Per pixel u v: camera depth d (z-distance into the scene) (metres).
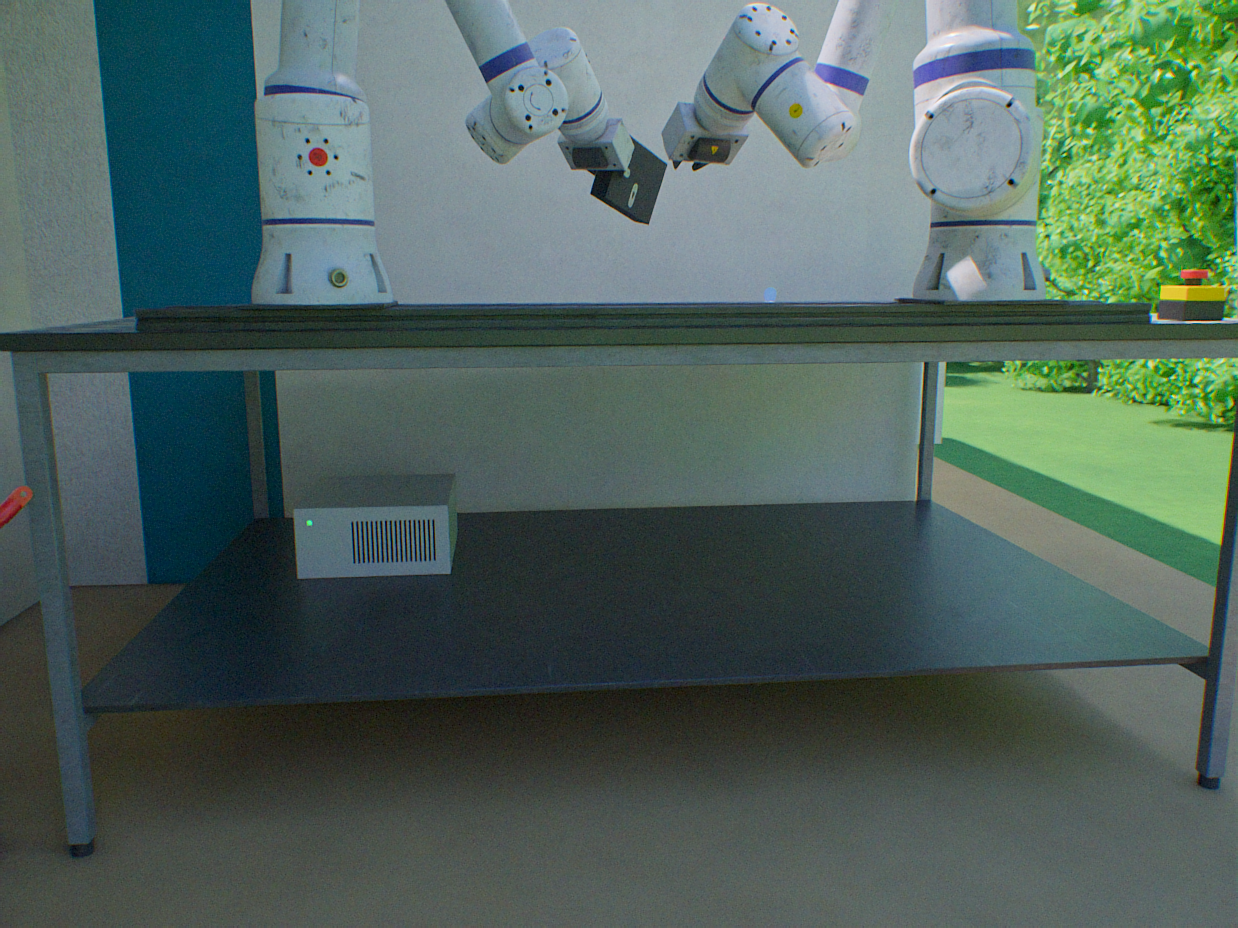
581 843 1.581
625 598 2.040
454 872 1.505
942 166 1.353
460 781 1.775
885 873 1.499
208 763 1.843
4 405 2.603
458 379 2.864
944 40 1.349
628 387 2.903
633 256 2.835
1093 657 1.721
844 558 2.321
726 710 2.059
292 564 2.286
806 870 1.507
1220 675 1.699
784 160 2.815
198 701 1.555
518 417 2.896
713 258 2.852
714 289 2.868
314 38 1.568
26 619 2.615
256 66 2.672
